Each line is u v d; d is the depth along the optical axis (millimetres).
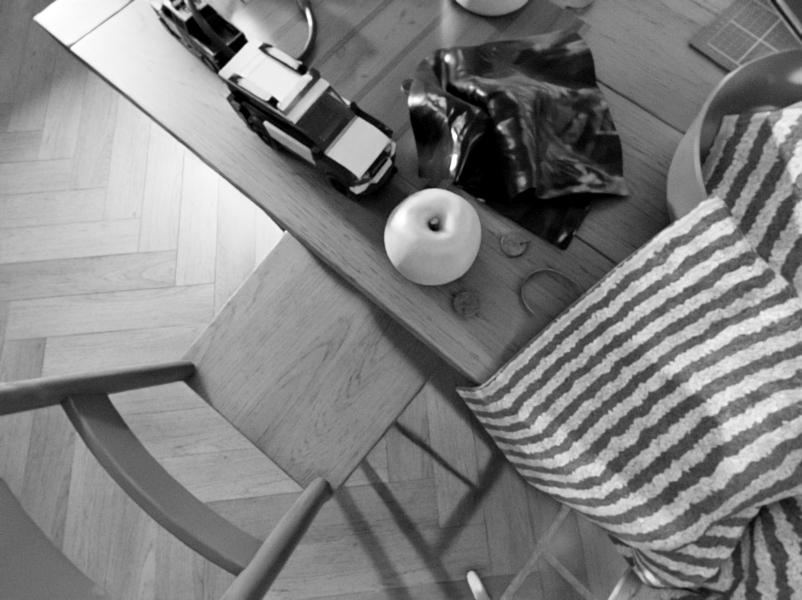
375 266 297
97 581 875
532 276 296
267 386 556
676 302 237
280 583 878
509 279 295
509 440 294
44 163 1165
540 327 286
